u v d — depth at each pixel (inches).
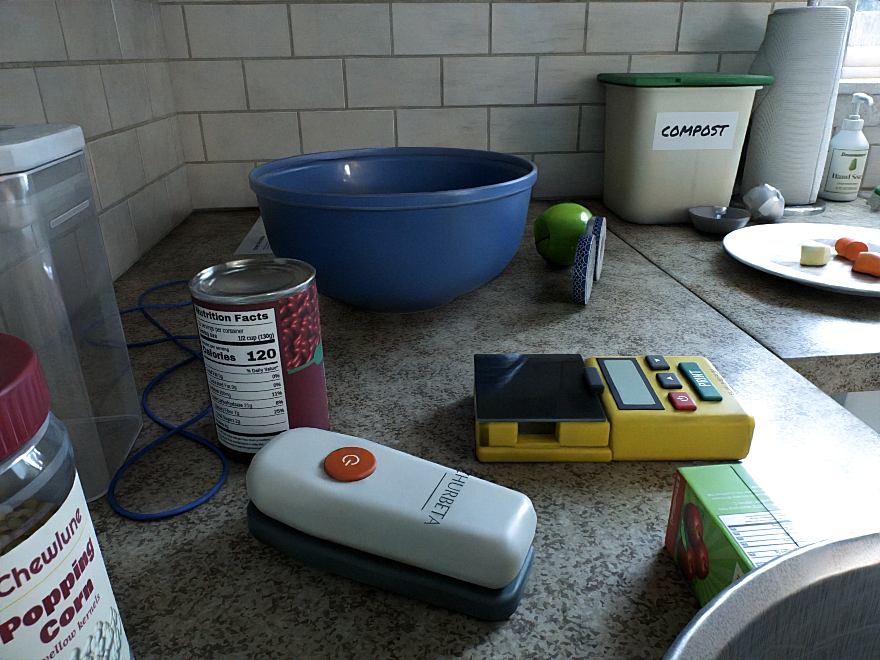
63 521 8.02
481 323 23.84
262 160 40.59
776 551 10.21
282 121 39.73
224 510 14.21
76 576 8.28
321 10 37.51
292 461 12.43
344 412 18.04
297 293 14.63
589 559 12.71
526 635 11.07
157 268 30.49
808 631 6.79
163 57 36.81
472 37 38.92
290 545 12.19
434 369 20.43
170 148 37.27
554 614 11.48
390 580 11.61
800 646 6.82
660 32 39.90
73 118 25.47
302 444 12.95
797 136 37.54
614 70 40.53
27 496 9.91
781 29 36.35
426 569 11.43
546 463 15.70
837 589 6.73
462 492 11.86
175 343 22.51
